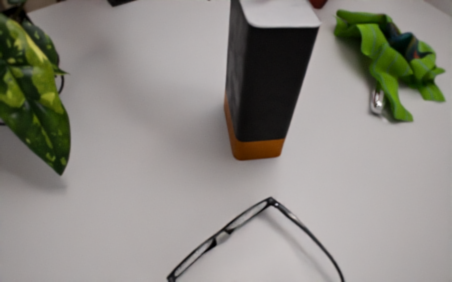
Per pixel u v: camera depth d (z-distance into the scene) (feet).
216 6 2.084
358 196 1.176
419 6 2.382
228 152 1.286
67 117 1.024
